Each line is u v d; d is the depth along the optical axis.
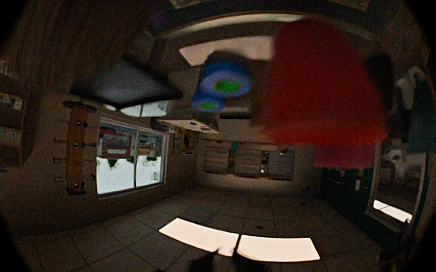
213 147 4.541
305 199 3.154
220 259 1.171
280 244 1.394
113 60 0.062
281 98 0.068
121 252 0.897
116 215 1.618
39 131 0.566
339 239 1.051
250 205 3.023
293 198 3.361
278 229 1.823
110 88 0.215
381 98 0.075
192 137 4.277
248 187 4.022
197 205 2.857
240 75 0.148
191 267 0.100
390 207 0.926
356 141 0.079
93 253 0.645
